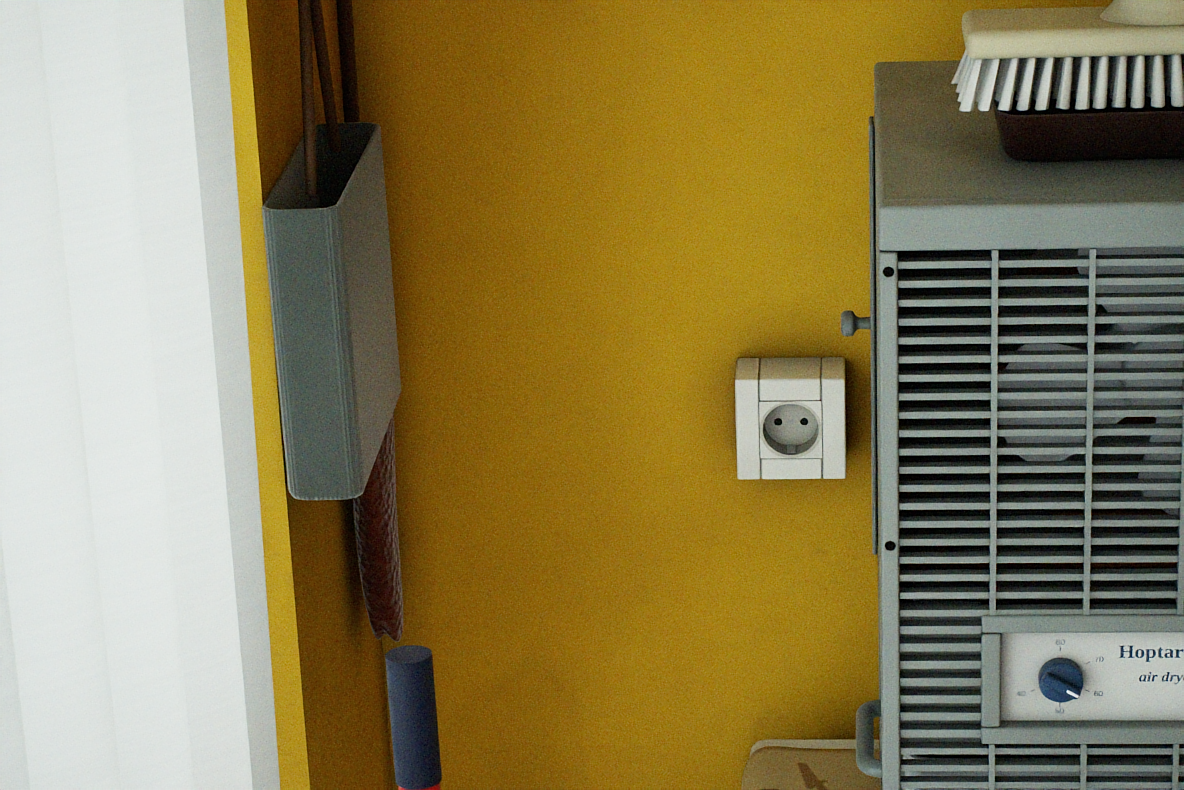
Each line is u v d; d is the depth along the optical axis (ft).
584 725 8.028
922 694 6.284
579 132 7.461
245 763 5.893
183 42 5.402
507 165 7.504
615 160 7.479
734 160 7.456
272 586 6.753
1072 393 6.024
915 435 6.080
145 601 5.213
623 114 7.436
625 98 7.422
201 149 5.914
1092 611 6.185
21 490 4.606
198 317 5.558
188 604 5.709
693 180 7.481
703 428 7.708
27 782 4.341
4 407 4.554
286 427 6.574
